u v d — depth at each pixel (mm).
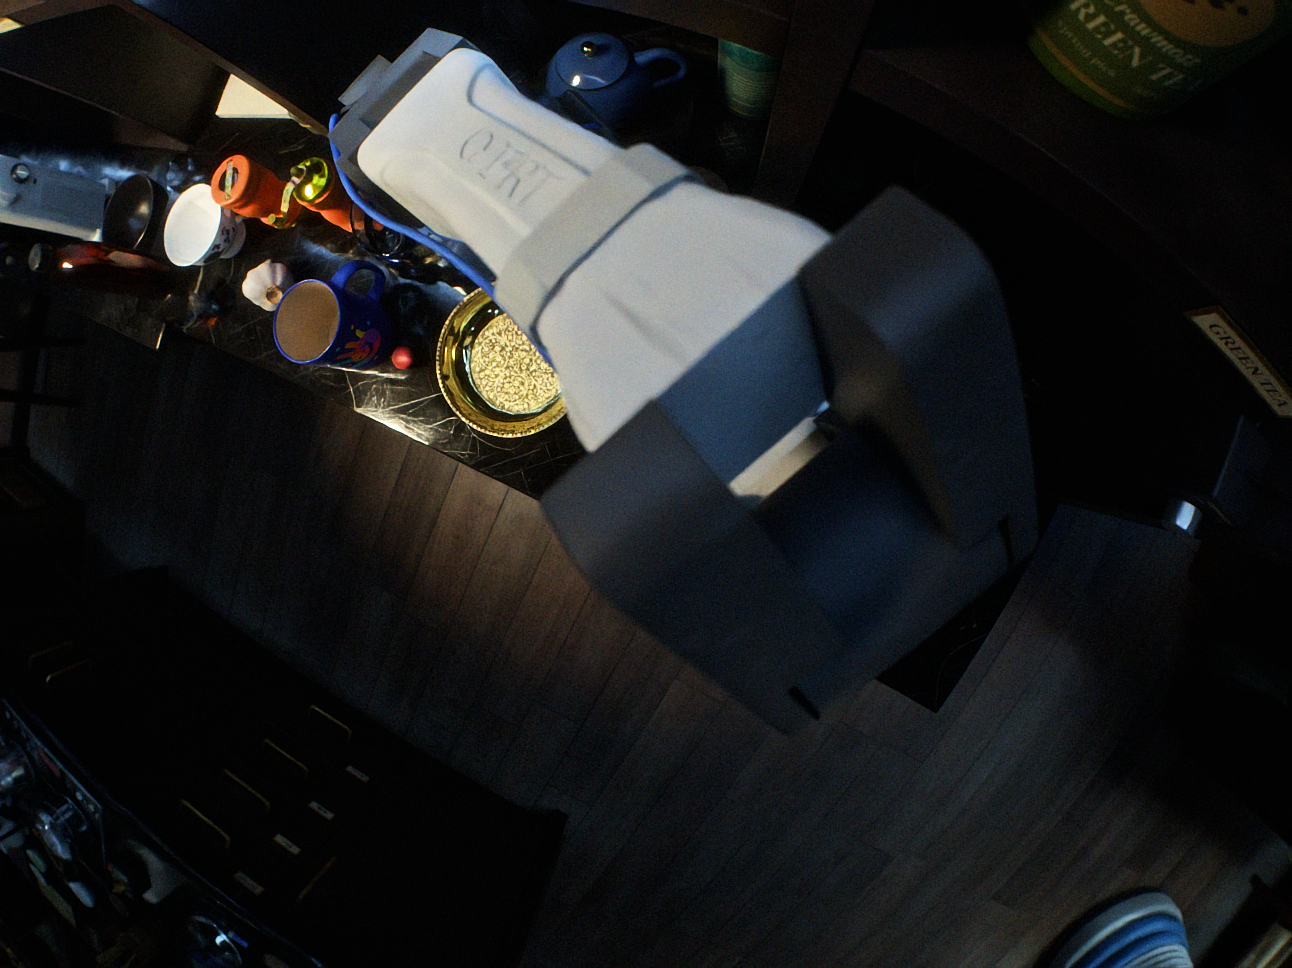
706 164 444
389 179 175
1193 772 985
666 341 98
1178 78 55
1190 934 1013
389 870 1185
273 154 559
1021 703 1165
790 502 140
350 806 1312
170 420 1748
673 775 1496
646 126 411
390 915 1075
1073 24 68
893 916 1386
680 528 91
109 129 677
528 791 1639
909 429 91
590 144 119
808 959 1500
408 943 1028
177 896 981
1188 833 1004
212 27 241
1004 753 1202
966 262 67
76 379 1875
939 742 1257
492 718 1617
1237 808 918
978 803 1247
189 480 1772
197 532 1807
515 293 121
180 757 1188
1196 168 76
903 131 378
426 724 1689
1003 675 1171
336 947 950
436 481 1509
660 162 105
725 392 106
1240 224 74
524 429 529
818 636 115
